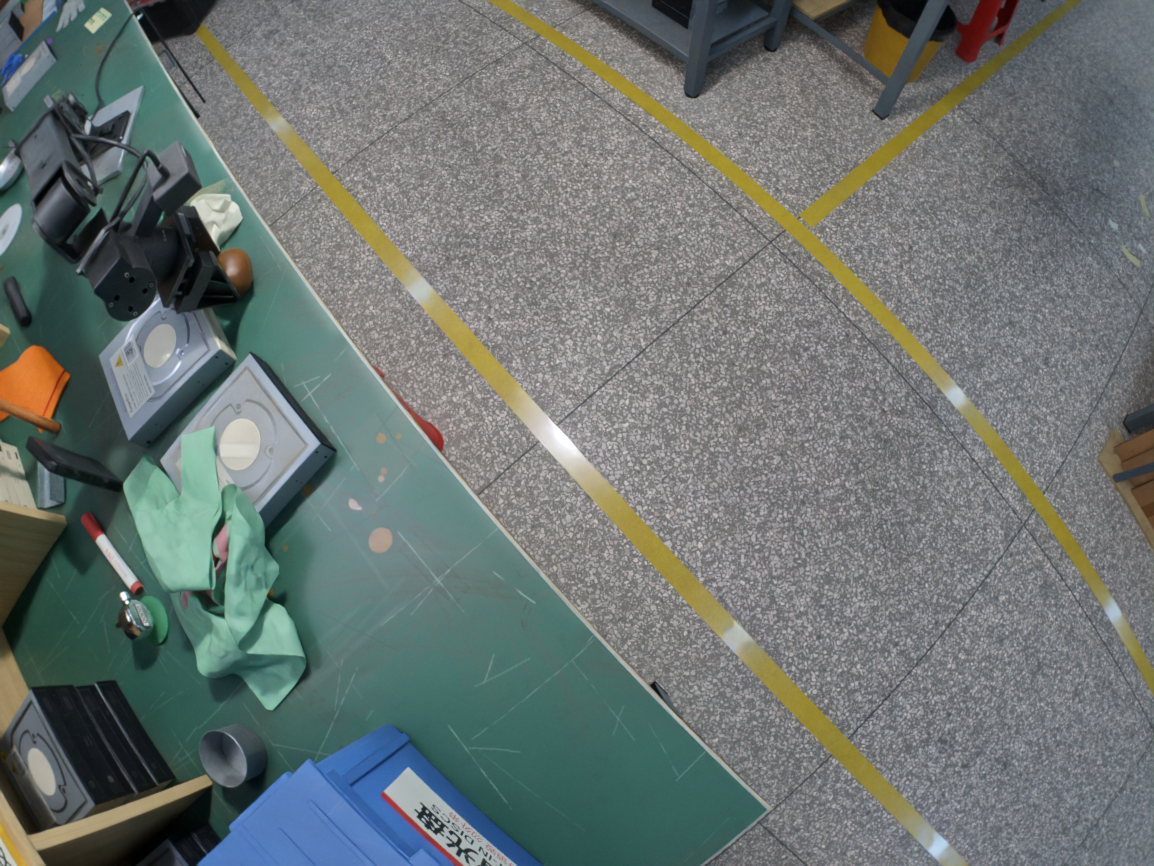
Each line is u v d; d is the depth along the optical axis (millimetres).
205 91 1759
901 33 1529
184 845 484
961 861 1226
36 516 563
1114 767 1259
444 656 610
